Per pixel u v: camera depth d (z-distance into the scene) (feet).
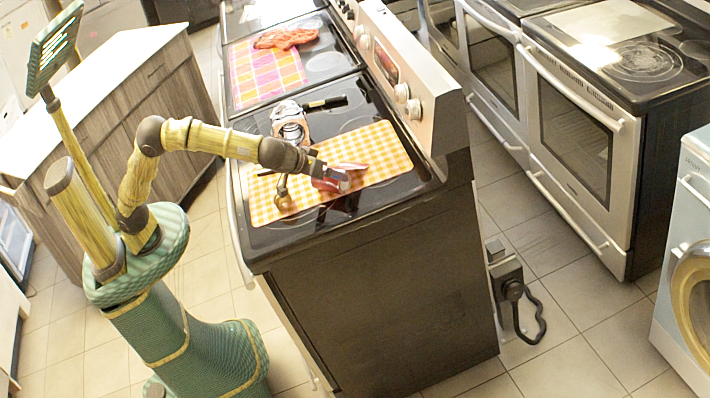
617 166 6.308
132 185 3.789
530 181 9.287
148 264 4.245
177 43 8.339
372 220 4.541
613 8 7.332
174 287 7.700
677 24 6.900
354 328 5.128
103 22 13.831
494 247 6.125
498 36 8.207
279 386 6.392
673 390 6.176
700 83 5.823
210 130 3.671
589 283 7.570
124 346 6.710
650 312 7.110
